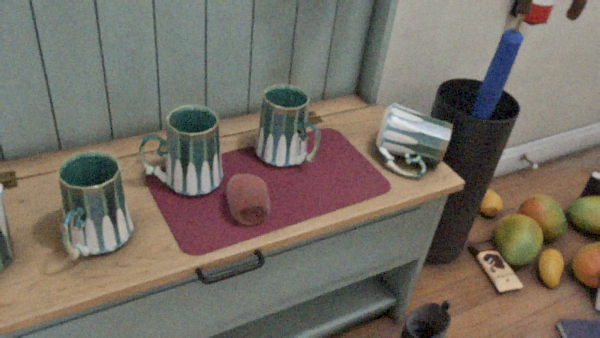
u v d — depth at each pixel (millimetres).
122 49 935
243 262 900
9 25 827
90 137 1006
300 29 1089
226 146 1056
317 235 918
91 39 900
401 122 1030
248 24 1025
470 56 1445
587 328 1357
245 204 859
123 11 898
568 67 1708
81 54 906
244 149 1051
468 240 1603
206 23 984
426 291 1432
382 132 1037
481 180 1334
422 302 1401
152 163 991
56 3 841
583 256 1474
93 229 773
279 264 946
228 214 904
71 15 862
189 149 866
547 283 1474
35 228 837
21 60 866
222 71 1059
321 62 1166
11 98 894
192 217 889
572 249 1621
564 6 1513
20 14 825
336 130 1137
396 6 1104
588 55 1722
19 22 831
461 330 1345
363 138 1128
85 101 959
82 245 788
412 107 1455
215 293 908
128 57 949
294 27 1084
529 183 1859
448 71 1438
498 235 1539
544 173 1915
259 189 885
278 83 1144
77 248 762
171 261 815
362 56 1213
